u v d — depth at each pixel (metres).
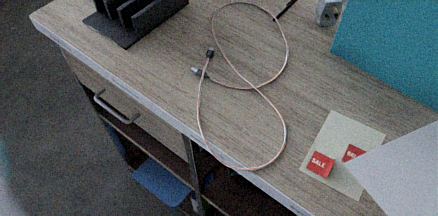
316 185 0.546
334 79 0.679
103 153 1.635
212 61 0.707
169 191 1.383
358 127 0.611
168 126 0.733
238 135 0.601
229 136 0.600
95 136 1.691
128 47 0.727
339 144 0.590
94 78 0.855
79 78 0.958
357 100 0.648
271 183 0.548
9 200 0.121
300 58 0.713
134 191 1.522
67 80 1.907
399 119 0.622
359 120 0.620
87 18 0.776
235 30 0.764
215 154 0.585
